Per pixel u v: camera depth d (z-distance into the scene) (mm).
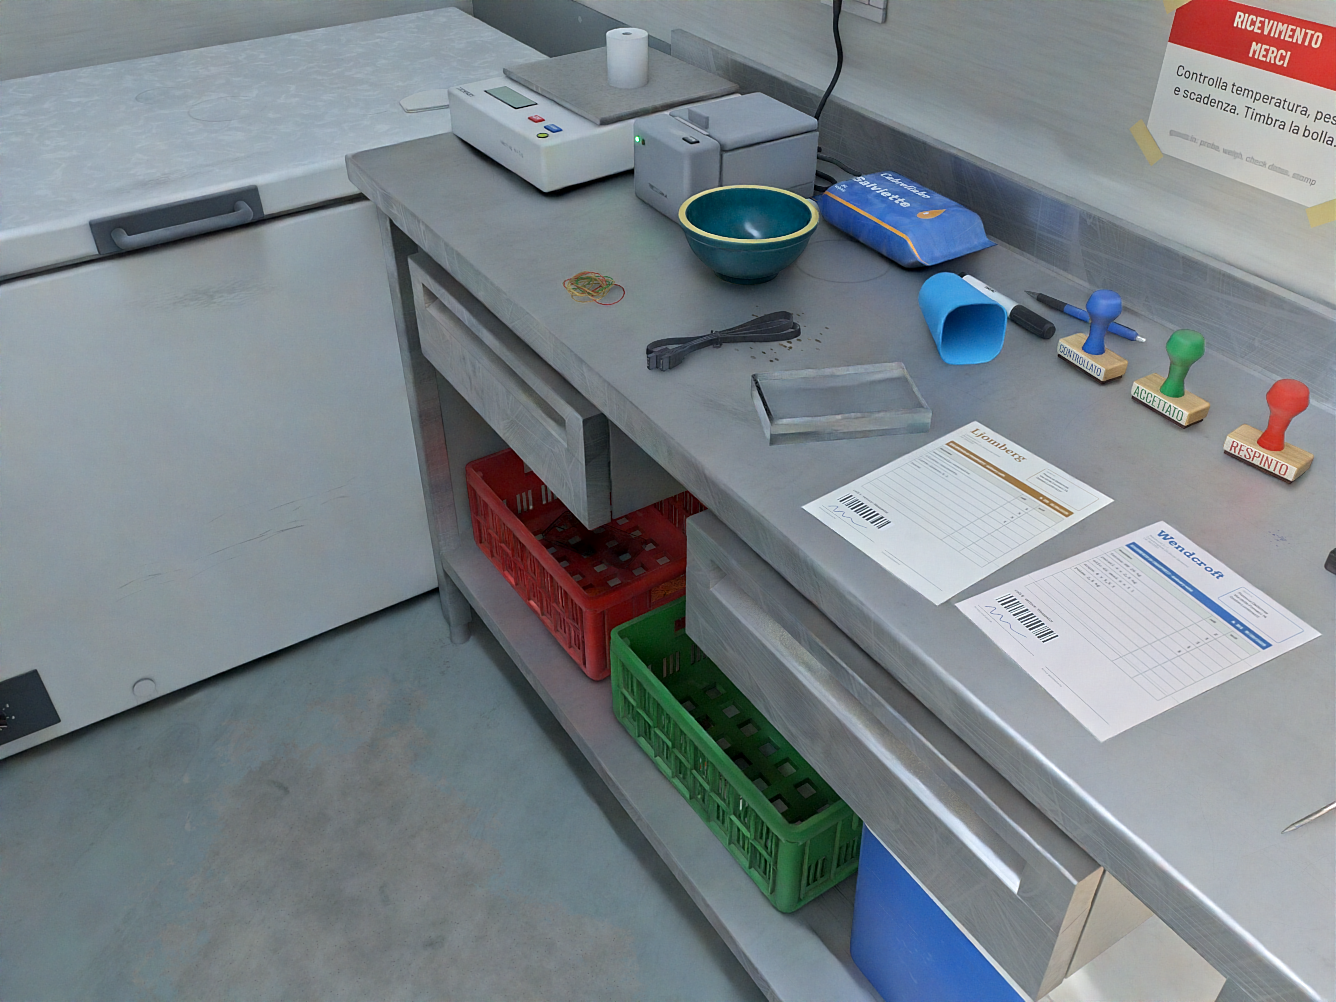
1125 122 1188
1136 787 722
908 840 935
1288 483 970
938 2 1345
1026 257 1308
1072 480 975
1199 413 1031
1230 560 893
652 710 1543
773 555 943
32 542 1688
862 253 1324
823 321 1198
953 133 1393
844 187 1346
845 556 900
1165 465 993
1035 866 801
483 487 1826
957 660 810
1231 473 983
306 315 1740
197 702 1992
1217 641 822
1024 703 778
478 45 2073
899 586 872
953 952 1145
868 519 934
